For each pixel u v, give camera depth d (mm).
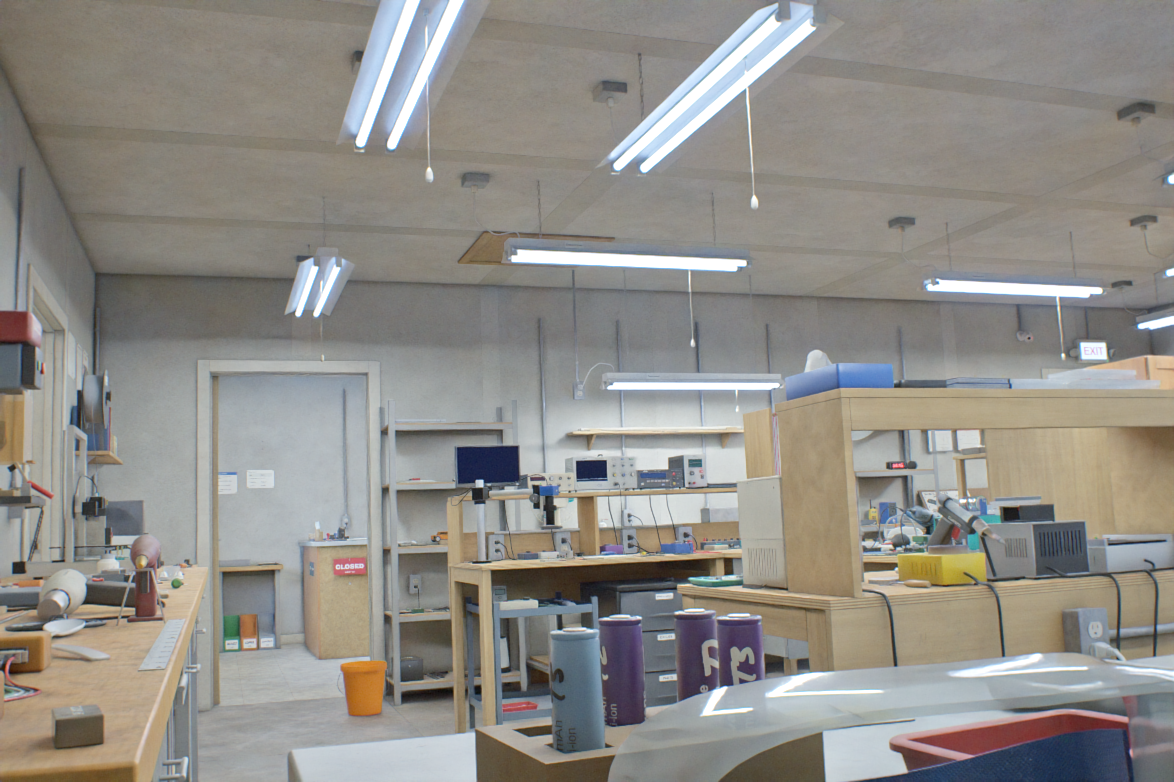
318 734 5438
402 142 3507
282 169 4757
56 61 3567
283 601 10061
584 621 5031
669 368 7559
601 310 7452
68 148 4370
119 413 6371
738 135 4571
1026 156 4970
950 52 3802
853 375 2018
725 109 3319
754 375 7096
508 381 7172
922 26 3588
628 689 439
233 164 4662
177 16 3304
